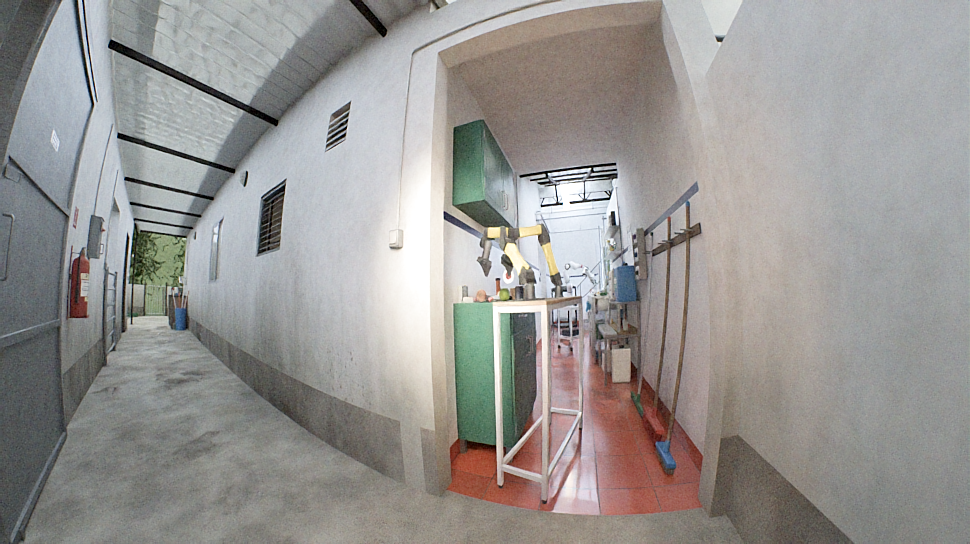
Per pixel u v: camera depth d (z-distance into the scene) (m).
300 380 1.680
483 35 1.327
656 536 0.752
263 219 2.267
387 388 1.341
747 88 0.604
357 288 1.473
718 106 0.824
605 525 0.898
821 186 0.354
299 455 1.296
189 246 4.890
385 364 1.356
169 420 1.012
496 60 1.884
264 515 0.748
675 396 1.222
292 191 1.911
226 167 2.718
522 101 2.393
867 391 0.206
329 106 1.808
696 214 1.202
